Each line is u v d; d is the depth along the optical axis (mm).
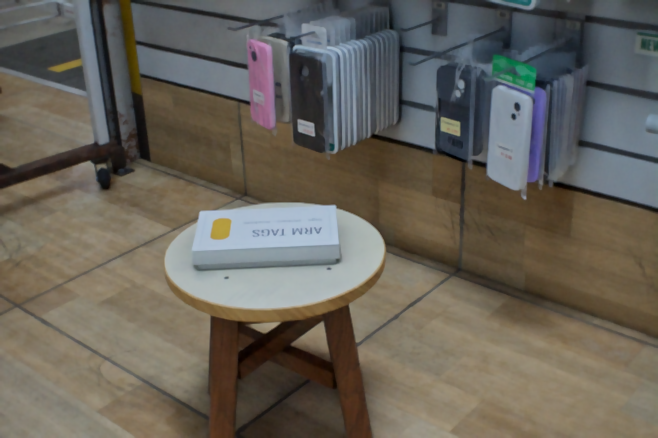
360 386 1137
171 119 2074
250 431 1259
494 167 1296
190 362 1417
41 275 1691
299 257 1095
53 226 1883
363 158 1715
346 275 1079
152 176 2109
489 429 1244
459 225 1618
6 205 1989
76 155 1982
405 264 1681
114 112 2114
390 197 1706
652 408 1270
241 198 1978
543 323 1482
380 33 1513
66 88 2765
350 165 1745
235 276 1086
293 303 1025
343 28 1444
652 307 1415
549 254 1510
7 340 1490
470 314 1516
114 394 1347
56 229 1869
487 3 1425
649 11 1243
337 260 1114
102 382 1375
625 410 1269
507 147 1257
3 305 1595
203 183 2060
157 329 1507
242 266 1103
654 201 1346
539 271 1537
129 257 1745
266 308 1019
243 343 1251
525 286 1569
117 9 2041
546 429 1239
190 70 1962
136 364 1416
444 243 1658
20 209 1967
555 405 1286
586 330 1458
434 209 1644
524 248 1541
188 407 1313
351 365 1125
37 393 1354
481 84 1333
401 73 1578
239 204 1949
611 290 1454
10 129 2449
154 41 2009
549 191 1464
